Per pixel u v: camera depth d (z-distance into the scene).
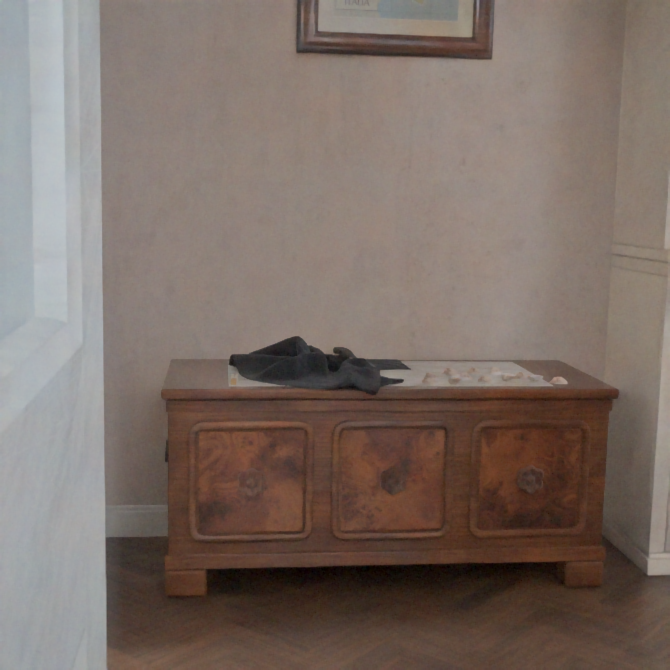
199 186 2.624
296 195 2.657
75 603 0.455
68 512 0.432
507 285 2.757
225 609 2.261
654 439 2.497
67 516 0.429
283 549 2.337
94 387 0.519
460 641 2.124
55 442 0.397
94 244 0.516
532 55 2.676
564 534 2.404
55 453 0.397
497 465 2.365
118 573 2.460
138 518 2.719
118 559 2.554
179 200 2.624
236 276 2.669
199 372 2.451
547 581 2.470
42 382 0.370
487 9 2.631
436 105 2.666
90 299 0.501
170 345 2.674
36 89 0.440
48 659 0.383
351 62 2.624
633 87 2.636
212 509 2.301
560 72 2.691
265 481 2.306
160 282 2.648
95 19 0.515
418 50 2.623
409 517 2.358
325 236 2.681
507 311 2.767
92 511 0.514
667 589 2.435
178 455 2.277
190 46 2.572
